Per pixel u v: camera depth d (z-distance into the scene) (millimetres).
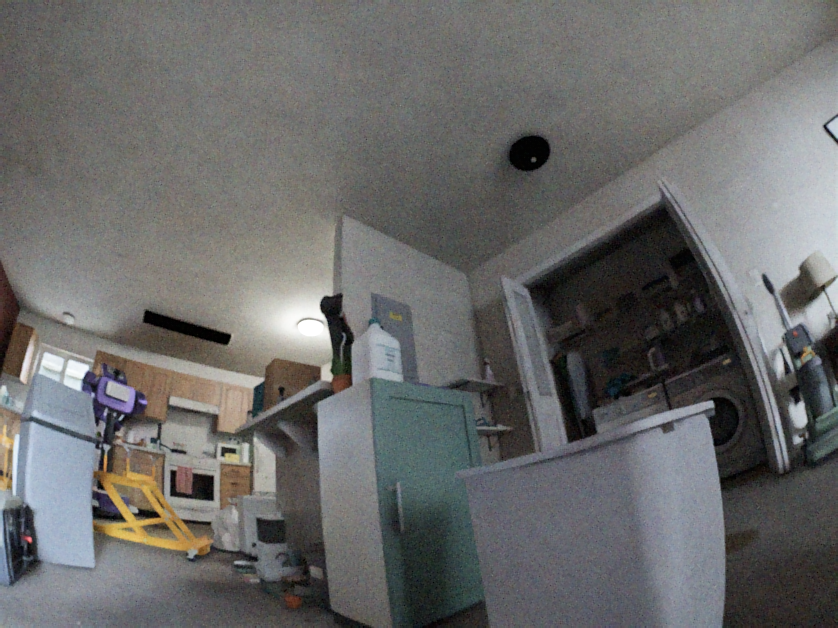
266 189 2297
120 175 1858
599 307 3366
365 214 2654
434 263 3193
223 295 3359
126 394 2906
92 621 352
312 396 1375
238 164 2063
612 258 3375
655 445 298
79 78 1129
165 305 3373
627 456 310
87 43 974
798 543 342
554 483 388
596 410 2432
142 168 1874
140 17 1014
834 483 440
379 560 776
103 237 2311
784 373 1220
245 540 1796
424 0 1319
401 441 990
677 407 1953
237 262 2942
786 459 920
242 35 1326
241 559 1711
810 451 753
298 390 1914
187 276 3000
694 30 1258
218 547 1875
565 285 3753
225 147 1925
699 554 253
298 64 1554
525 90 1819
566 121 2016
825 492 446
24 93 957
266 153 2035
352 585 818
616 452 322
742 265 1578
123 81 1297
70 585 481
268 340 4350
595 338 3312
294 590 1163
